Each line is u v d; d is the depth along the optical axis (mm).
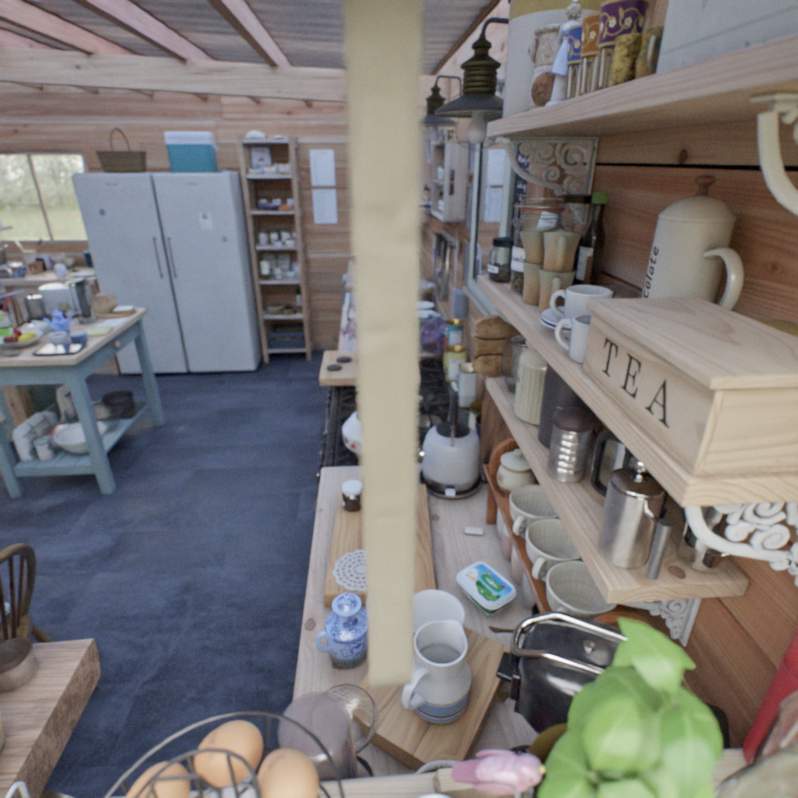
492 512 1371
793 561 518
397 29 165
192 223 4193
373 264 196
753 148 628
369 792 493
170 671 2007
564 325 691
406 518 250
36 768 642
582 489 832
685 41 438
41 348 2758
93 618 2239
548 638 647
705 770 236
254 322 4813
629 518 640
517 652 645
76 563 2545
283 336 4979
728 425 414
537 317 870
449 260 2571
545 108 724
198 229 4216
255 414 4033
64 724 703
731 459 428
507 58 951
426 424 1991
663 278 660
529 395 1017
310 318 5218
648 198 860
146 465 3362
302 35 2352
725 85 368
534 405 1016
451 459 1439
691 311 561
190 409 4116
